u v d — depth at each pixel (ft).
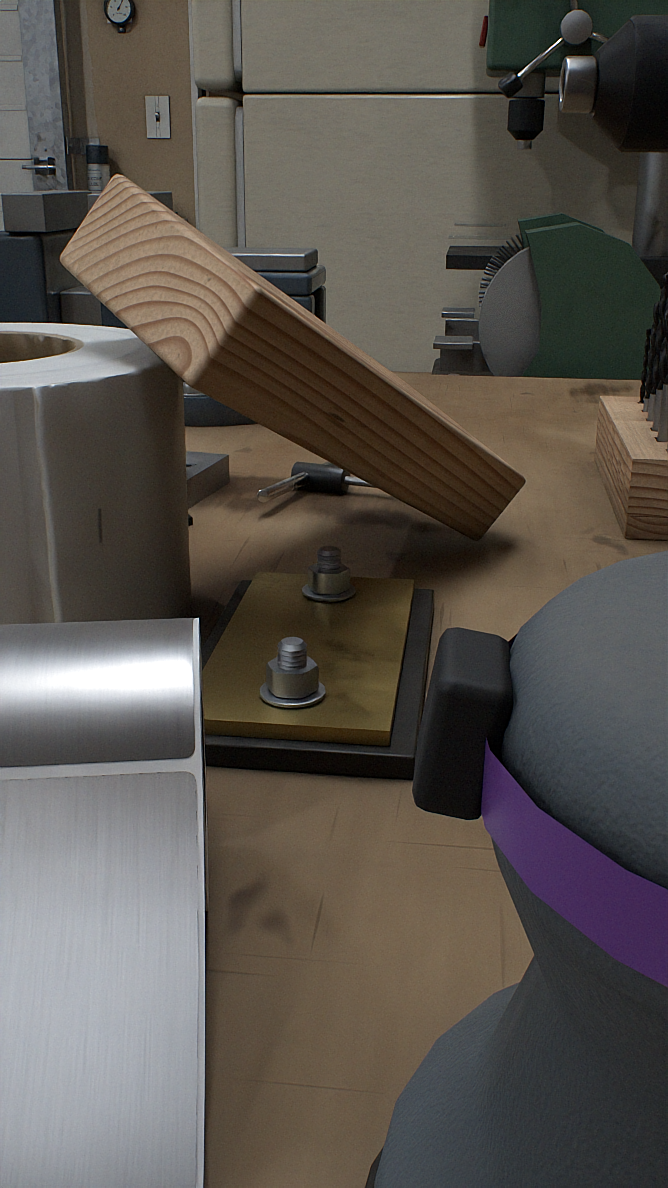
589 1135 0.425
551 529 1.827
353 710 1.119
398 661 1.230
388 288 5.131
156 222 1.226
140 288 1.219
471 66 4.770
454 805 0.427
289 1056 0.742
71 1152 0.632
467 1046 0.571
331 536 1.786
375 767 1.076
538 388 2.993
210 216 5.119
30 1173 0.623
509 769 0.406
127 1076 0.662
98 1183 0.624
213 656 1.240
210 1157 0.666
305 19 4.787
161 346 1.185
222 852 0.962
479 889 0.915
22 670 0.785
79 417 1.176
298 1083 0.720
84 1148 0.635
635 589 0.456
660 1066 0.370
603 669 0.391
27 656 0.798
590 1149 0.424
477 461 1.595
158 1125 0.647
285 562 1.668
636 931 0.340
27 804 0.747
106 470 1.220
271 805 1.034
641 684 0.377
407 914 0.884
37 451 1.162
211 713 1.111
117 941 0.710
